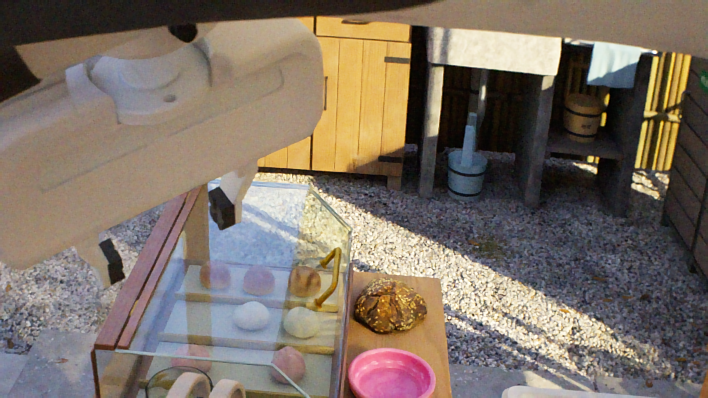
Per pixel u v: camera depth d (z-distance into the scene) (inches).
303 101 17.59
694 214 130.22
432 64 138.74
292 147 149.55
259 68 15.77
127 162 15.74
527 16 3.37
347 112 145.47
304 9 3.63
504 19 3.45
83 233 16.13
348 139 147.87
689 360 110.50
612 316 119.44
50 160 14.70
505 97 161.05
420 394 43.52
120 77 15.32
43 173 14.77
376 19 3.96
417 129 167.23
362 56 141.12
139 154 15.81
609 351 112.02
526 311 119.86
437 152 170.04
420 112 165.40
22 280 122.57
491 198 152.65
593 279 128.67
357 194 151.01
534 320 117.65
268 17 3.94
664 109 159.31
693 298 125.04
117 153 15.58
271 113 17.28
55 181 15.06
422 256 132.24
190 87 15.27
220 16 3.83
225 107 16.54
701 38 3.21
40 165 14.51
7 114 14.01
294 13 3.74
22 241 15.28
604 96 144.98
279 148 18.13
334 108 145.34
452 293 123.16
